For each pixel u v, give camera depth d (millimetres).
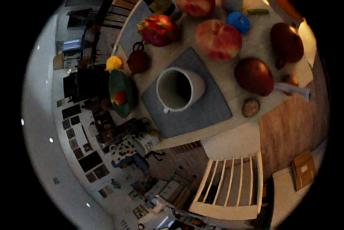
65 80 1810
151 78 322
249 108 153
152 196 1688
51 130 1013
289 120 465
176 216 1104
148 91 342
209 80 211
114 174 2505
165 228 533
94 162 2175
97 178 1934
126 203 2032
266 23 78
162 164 2028
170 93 216
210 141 589
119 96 395
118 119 2757
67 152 1488
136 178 3004
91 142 2466
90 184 1580
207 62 204
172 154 1638
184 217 1112
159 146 434
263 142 702
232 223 236
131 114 494
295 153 383
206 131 265
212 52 133
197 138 292
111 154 297
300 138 345
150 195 1752
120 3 686
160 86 187
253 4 67
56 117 1512
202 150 1218
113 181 2280
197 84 157
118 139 3355
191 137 304
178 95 237
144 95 363
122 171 2795
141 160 1424
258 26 97
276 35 61
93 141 2546
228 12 120
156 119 366
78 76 1071
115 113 2775
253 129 404
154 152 1794
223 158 566
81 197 752
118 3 663
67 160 1342
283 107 500
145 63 277
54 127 1296
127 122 437
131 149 356
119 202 1886
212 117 236
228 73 185
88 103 2737
